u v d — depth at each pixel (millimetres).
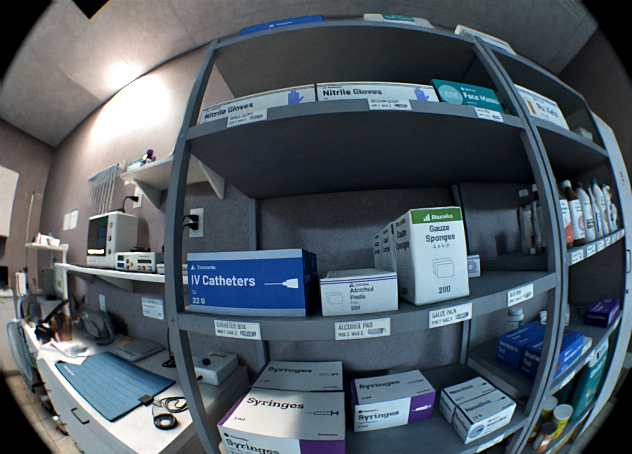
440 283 286
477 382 361
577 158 349
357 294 293
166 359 614
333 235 729
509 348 396
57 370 200
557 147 337
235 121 331
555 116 311
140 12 528
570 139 274
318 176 590
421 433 301
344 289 296
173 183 326
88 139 1043
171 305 292
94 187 917
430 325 253
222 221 773
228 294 308
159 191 813
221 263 317
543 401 176
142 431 206
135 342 642
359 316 276
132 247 710
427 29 349
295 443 255
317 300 429
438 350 626
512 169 547
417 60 458
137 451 140
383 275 294
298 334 271
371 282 294
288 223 749
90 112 1117
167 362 583
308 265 385
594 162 319
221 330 277
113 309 764
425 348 634
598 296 316
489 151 415
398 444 285
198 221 777
